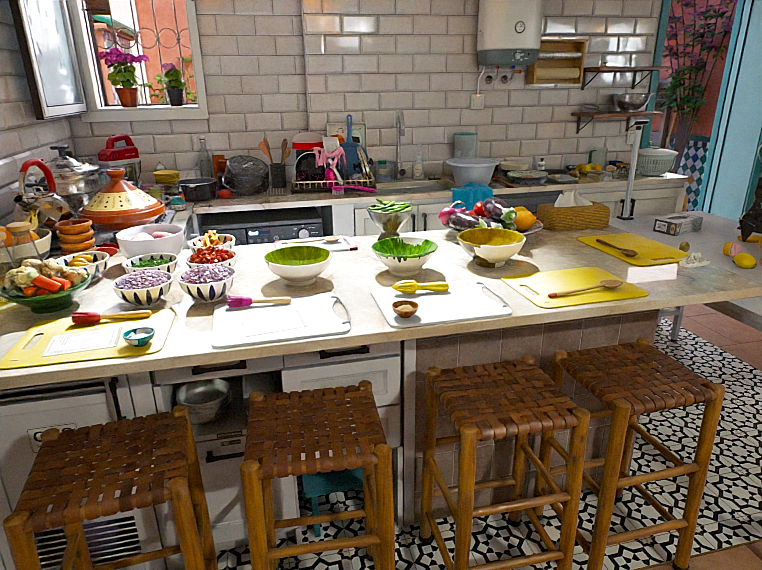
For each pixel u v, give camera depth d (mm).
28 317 1351
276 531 1786
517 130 3306
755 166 3799
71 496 1143
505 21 2823
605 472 1498
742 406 2579
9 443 1474
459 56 3072
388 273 1622
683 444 2319
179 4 6705
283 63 2960
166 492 1158
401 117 2883
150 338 1175
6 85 2117
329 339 1218
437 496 1783
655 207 3142
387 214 1827
